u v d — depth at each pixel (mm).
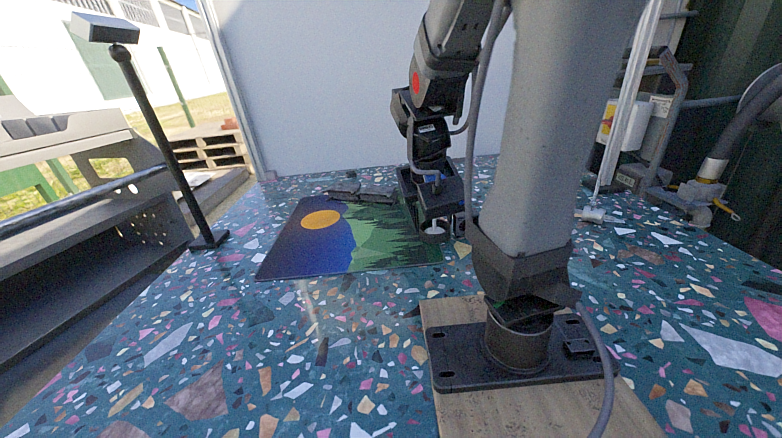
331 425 280
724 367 292
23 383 839
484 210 253
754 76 1179
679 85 803
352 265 497
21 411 324
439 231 543
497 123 913
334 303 425
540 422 257
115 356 379
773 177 1153
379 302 418
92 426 302
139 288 1184
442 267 473
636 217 546
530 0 157
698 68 1361
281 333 385
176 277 521
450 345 322
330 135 914
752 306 351
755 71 1174
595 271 430
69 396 335
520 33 172
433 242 526
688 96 1418
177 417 301
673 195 885
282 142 920
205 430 288
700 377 286
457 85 356
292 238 598
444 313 376
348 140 923
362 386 311
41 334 793
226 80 804
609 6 143
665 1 1208
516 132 195
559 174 198
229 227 676
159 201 994
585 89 167
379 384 311
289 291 458
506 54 821
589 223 544
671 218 532
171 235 1114
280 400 307
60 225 911
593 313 365
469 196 263
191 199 567
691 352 309
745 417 253
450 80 335
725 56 1241
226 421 293
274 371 337
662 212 553
